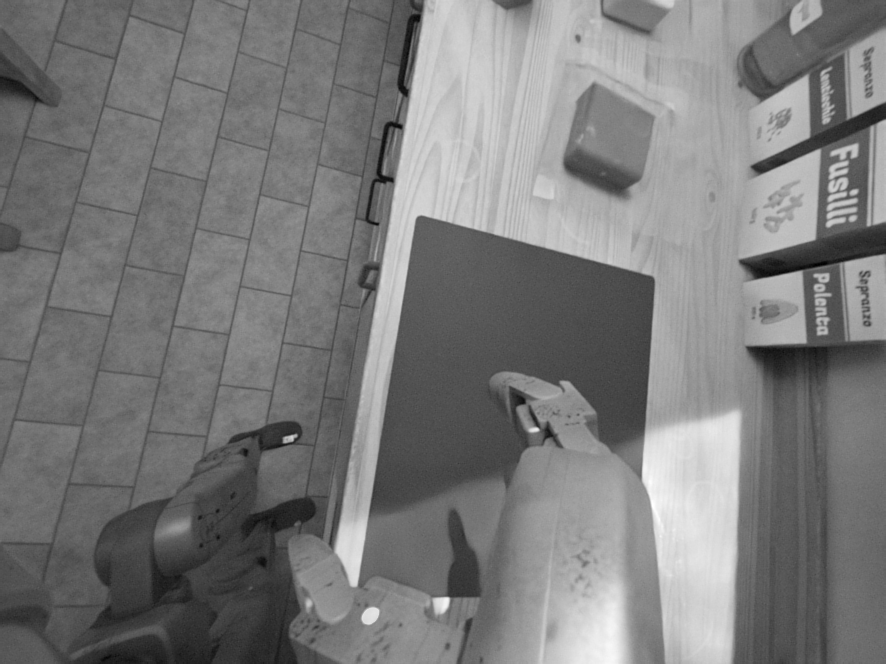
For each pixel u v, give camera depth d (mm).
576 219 436
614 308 438
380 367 358
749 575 460
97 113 1072
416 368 366
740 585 455
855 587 414
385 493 347
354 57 1302
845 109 428
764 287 473
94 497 992
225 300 1121
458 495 366
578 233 435
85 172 1053
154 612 405
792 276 445
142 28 1125
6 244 961
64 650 948
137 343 1049
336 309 1209
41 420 976
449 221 391
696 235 486
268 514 1066
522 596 80
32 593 76
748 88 539
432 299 377
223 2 1198
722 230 500
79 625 960
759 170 530
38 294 997
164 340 1068
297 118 1229
